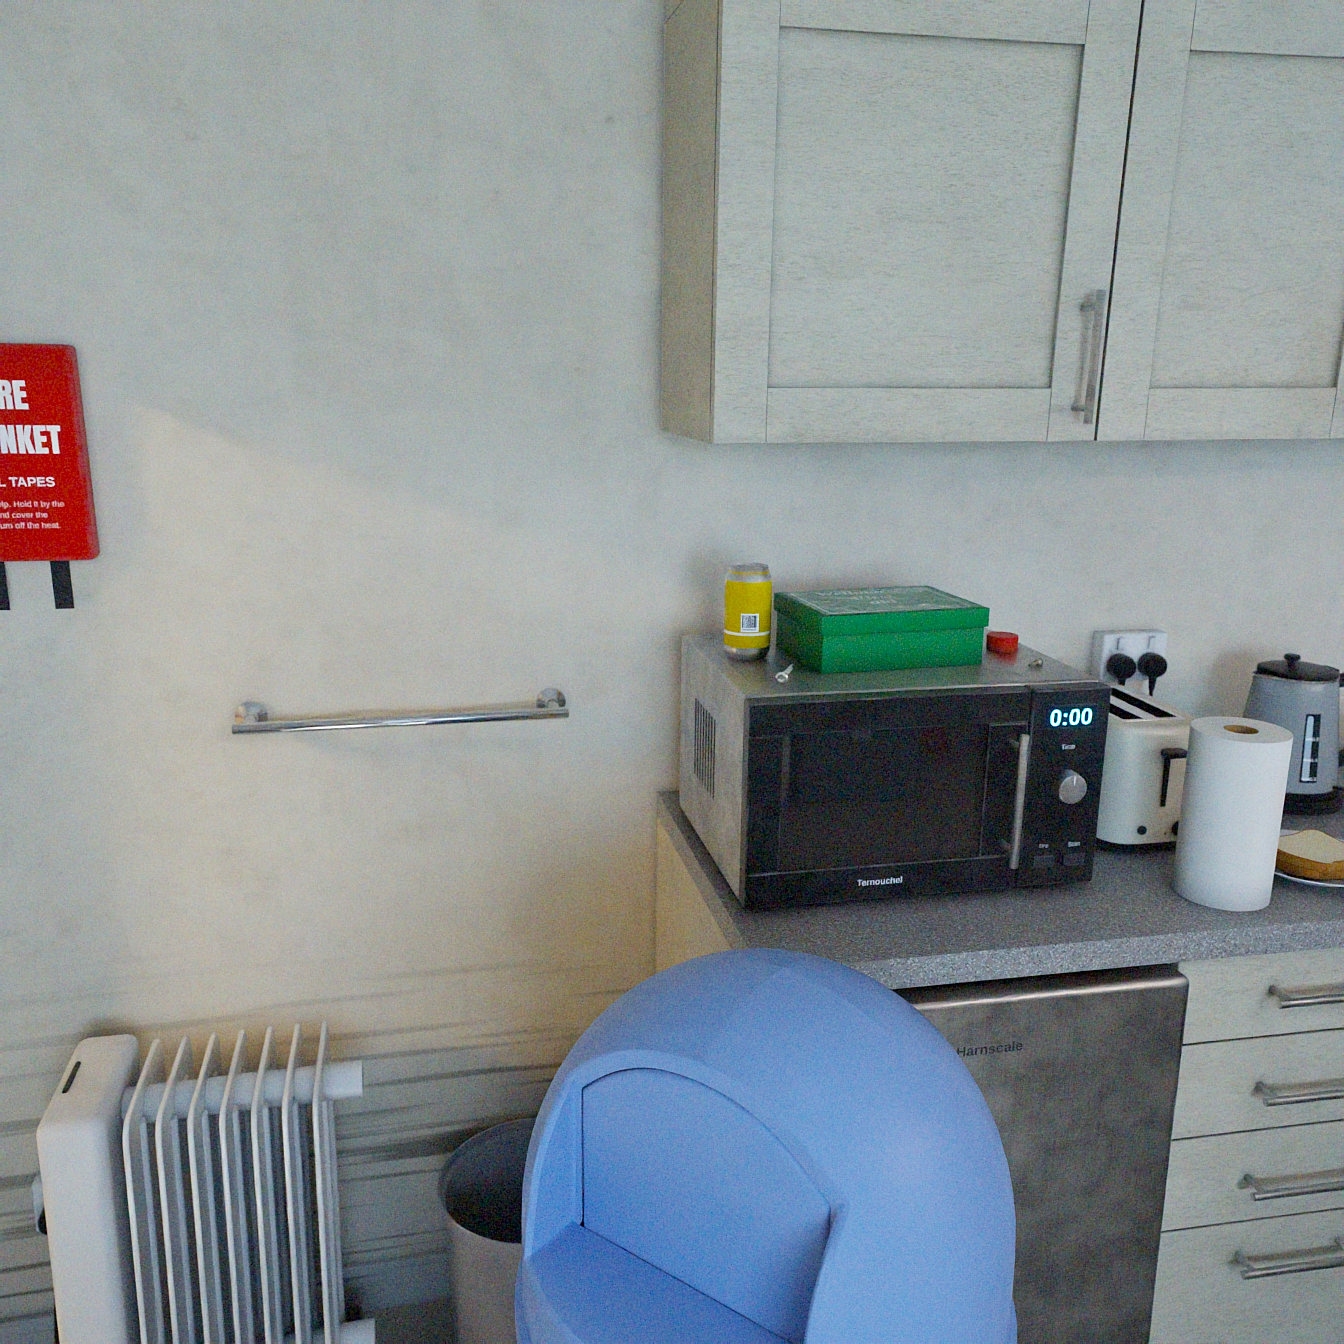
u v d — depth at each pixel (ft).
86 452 5.546
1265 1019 5.414
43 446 5.436
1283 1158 5.632
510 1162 6.726
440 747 6.288
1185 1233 5.620
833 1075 3.295
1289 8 5.157
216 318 5.573
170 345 5.561
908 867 5.204
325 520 5.889
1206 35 5.111
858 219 5.017
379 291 5.689
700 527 6.291
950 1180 3.267
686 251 5.402
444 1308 6.989
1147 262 5.299
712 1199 3.396
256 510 5.812
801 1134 3.180
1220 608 7.063
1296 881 5.565
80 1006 6.226
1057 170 5.143
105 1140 5.376
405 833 6.362
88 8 5.189
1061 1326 5.425
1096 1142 5.218
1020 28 4.943
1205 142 5.249
